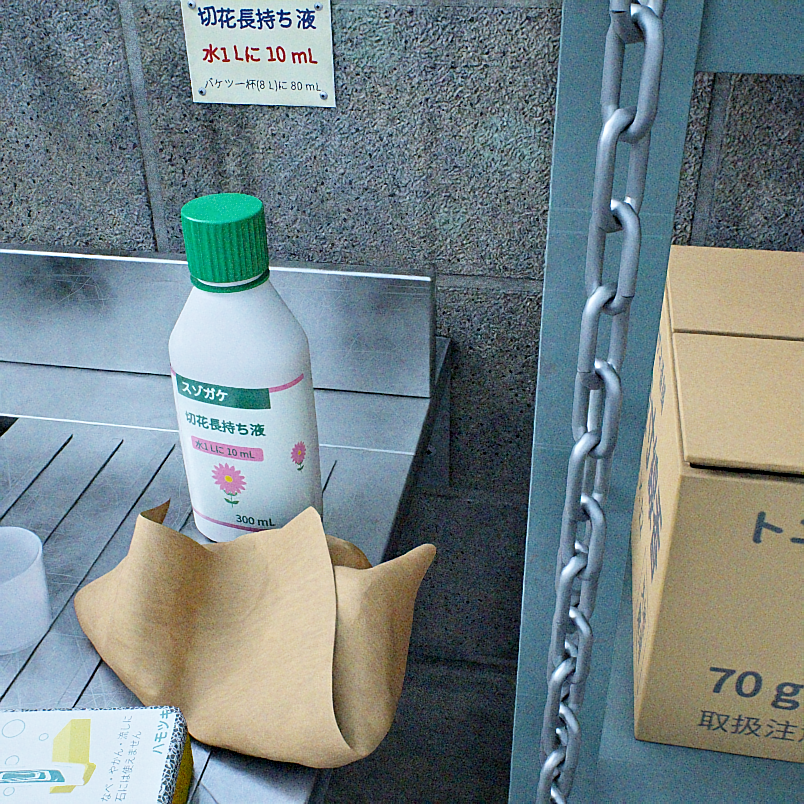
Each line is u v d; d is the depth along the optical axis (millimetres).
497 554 862
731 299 437
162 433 623
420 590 903
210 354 461
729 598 364
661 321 459
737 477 336
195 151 713
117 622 424
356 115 676
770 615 364
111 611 436
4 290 672
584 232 252
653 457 439
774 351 395
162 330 665
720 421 352
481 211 696
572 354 272
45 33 687
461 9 626
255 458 485
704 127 636
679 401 366
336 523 542
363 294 621
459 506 842
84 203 754
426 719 978
